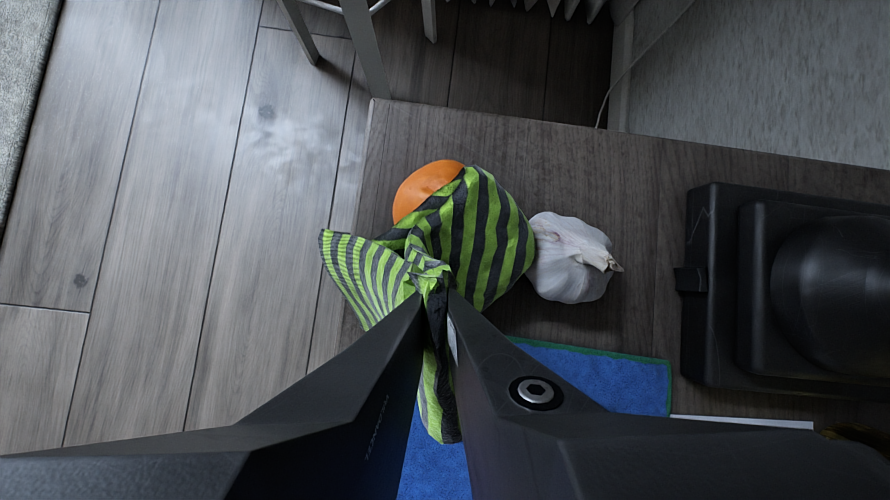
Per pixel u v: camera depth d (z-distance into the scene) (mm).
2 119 734
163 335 726
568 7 813
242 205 763
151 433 705
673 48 633
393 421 65
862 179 248
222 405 720
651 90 690
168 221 749
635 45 774
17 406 693
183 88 780
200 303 737
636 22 782
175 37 791
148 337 723
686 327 220
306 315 749
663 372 219
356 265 142
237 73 792
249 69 795
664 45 663
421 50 827
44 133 750
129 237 741
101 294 725
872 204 218
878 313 157
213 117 778
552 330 222
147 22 790
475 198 159
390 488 64
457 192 156
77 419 699
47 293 718
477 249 170
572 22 861
